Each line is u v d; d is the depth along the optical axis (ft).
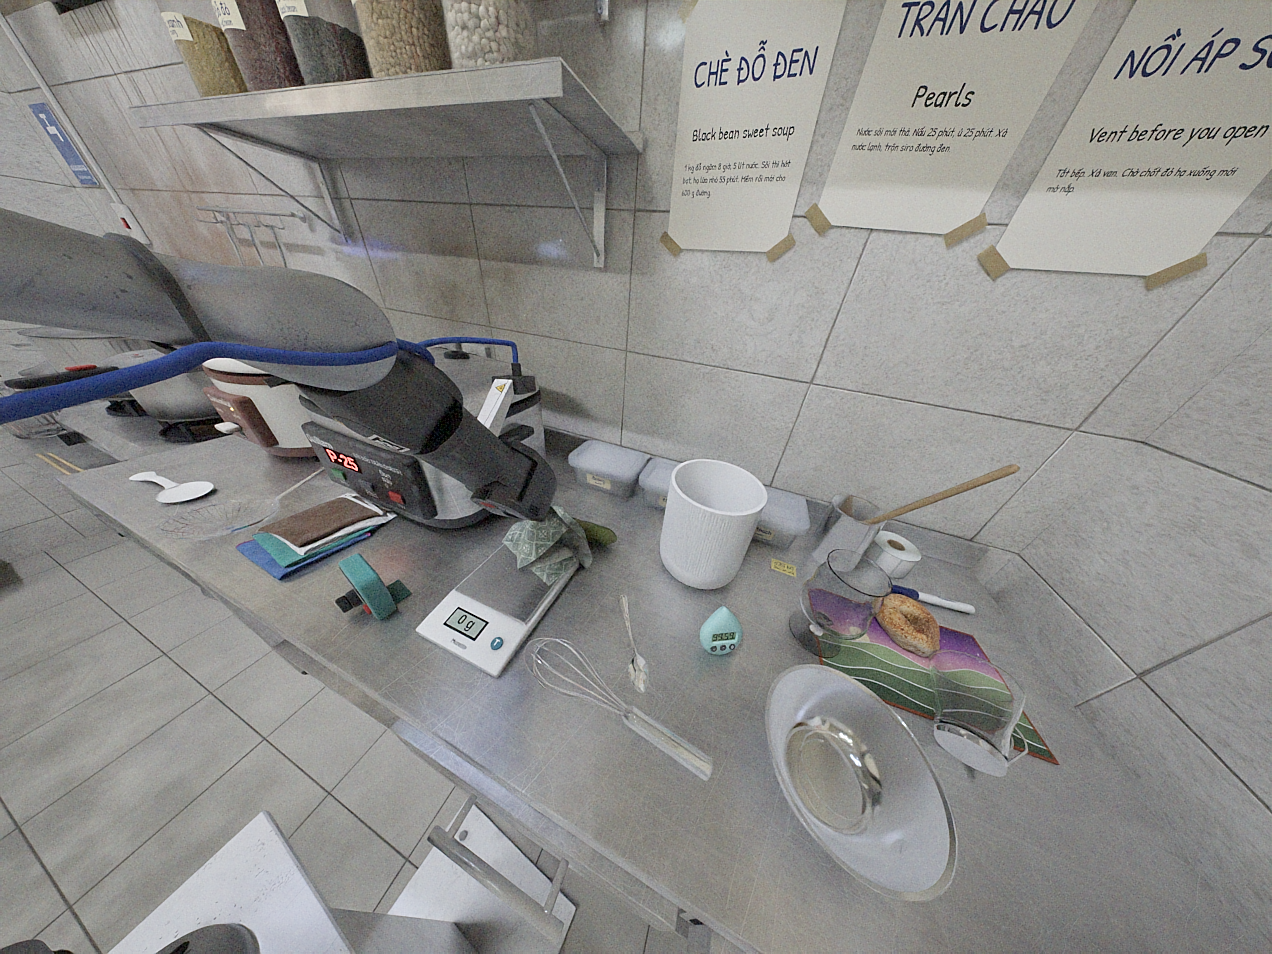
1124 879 0.904
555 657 1.278
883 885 0.748
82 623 3.596
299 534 1.579
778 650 1.398
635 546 1.869
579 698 1.161
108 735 2.826
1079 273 1.315
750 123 1.454
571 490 2.301
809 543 1.997
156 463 2.097
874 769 1.029
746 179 1.551
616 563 1.741
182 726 2.926
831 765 1.057
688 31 1.388
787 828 0.926
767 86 1.380
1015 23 1.097
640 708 1.153
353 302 0.591
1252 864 0.952
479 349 2.638
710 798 0.965
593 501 2.212
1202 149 1.081
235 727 2.956
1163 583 1.292
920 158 1.318
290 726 3.002
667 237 1.803
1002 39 1.121
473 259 2.329
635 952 2.160
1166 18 0.999
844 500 1.905
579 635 1.367
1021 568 1.872
